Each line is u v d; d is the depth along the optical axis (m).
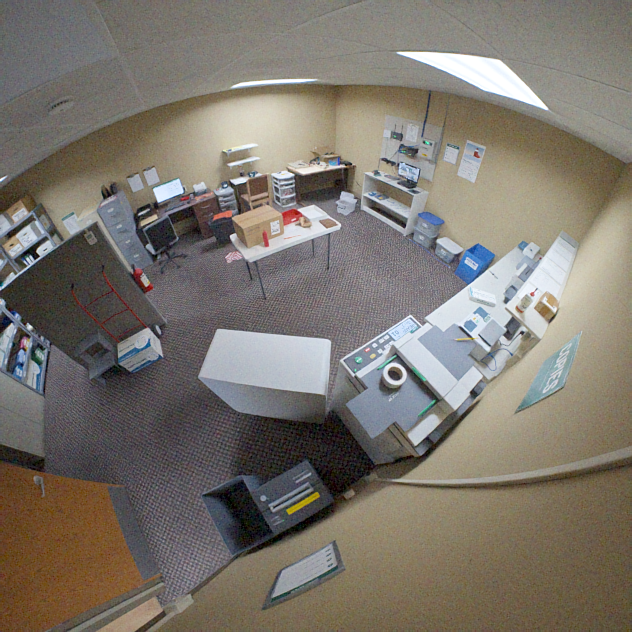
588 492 0.117
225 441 1.842
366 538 0.497
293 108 3.424
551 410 0.358
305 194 4.944
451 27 0.293
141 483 1.516
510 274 1.896
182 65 0.668
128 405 1.989
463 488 0.412
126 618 0.500
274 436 1.884
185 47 0.444
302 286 3.023
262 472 1.686
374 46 0.643
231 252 3.561
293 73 1.672
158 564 1.060
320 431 1.911
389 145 3.373
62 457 1.484
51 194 2.022
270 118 3.385
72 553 0.528
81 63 0.230
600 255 0.665
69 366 2.228
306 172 3.952
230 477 1.646
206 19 0.281
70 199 2.312
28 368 1.774
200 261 3.455
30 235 1.910
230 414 2.001
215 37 0.427
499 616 0.072
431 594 0.160
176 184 3.219
